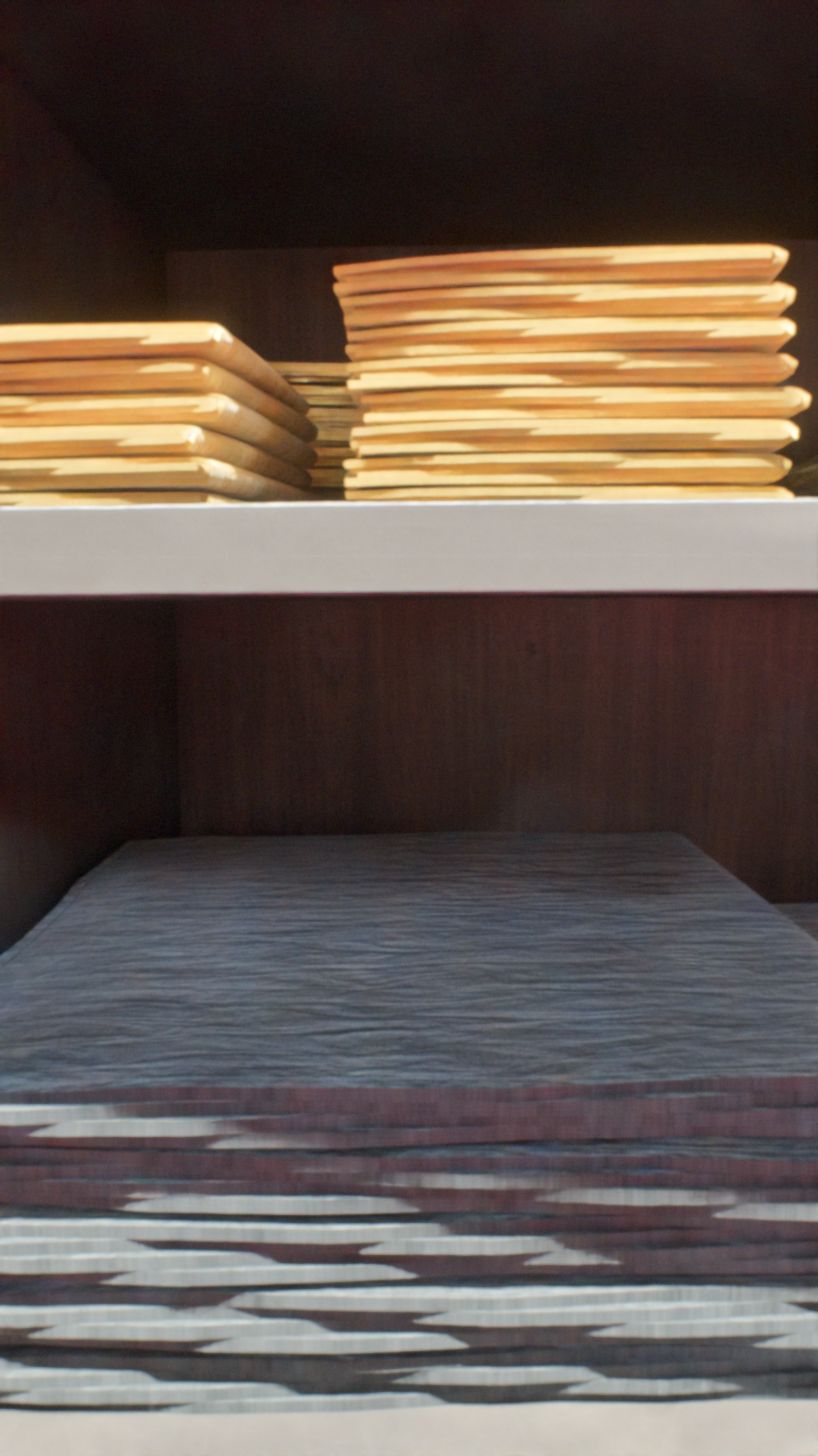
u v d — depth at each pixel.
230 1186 0.321
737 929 0.454
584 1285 0.327
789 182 0.650
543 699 0.799
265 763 0.813
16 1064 0.331
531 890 0.517
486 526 0.257
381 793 0.812
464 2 0.452
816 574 0.255
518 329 0.293
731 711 0.794
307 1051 0.338
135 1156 0.322
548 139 0.589
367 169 0.629
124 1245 0.322
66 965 0.419
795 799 0.798
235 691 0.809
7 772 0.506
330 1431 0.320
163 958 0.423
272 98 0.538
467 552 0.258
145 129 0.572
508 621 0.794
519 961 0.416
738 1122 0.317
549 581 0.258
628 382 0.295
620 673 0.794
